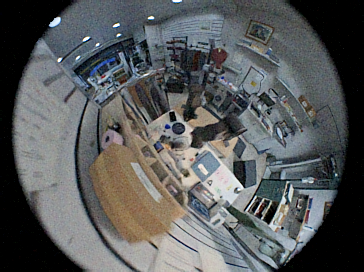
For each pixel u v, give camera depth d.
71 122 0.078
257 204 0.679
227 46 0.833
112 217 0.051
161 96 0.742
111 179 0.093
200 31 0.843
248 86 1.166
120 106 0.303
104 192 0.076
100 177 0.089
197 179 0.588
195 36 1.070
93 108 0.223
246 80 1.114
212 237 0.181
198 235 0.172
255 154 1.465
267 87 0.760
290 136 0.576
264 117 1.032
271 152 1.247
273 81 0.564
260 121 1.001
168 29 1.183
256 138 1.279
